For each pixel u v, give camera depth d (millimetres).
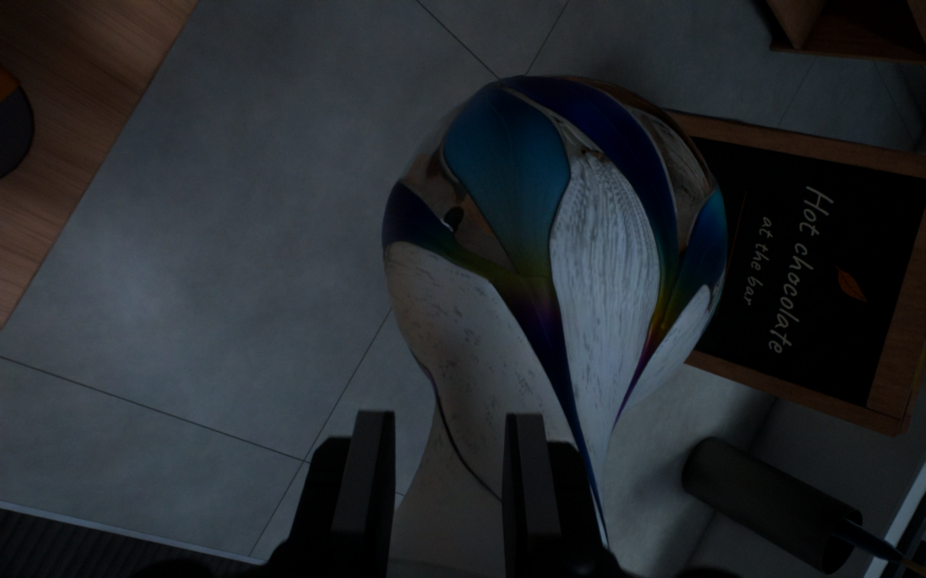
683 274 279
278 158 1499
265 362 1613
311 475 142
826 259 1462
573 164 272
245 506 1689
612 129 280
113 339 1416
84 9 527
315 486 139
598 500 224
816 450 2788
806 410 2862
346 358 1729
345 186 1601
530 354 247
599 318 260
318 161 1550
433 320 277
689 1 2032
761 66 2290
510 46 1740
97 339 1399
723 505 2592
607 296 262
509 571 138
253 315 1566
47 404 1382
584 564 114
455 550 173
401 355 1818
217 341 1537
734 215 1554
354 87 1548
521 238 264
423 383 1883
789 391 1526
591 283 261
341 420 1772
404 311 298
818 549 2345
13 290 553
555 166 271
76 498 1463
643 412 2456
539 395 236
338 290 1665
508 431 149
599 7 1859
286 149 1503
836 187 1436
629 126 284
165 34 562
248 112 1438
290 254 1574
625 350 265
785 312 1519
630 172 274
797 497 2437
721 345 1604
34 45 517
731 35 2170
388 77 1586
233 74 1402
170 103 1353
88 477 1465
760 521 2486
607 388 256
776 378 1538
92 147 556
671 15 2009
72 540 1482
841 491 2686
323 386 1716
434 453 229
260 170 1485
